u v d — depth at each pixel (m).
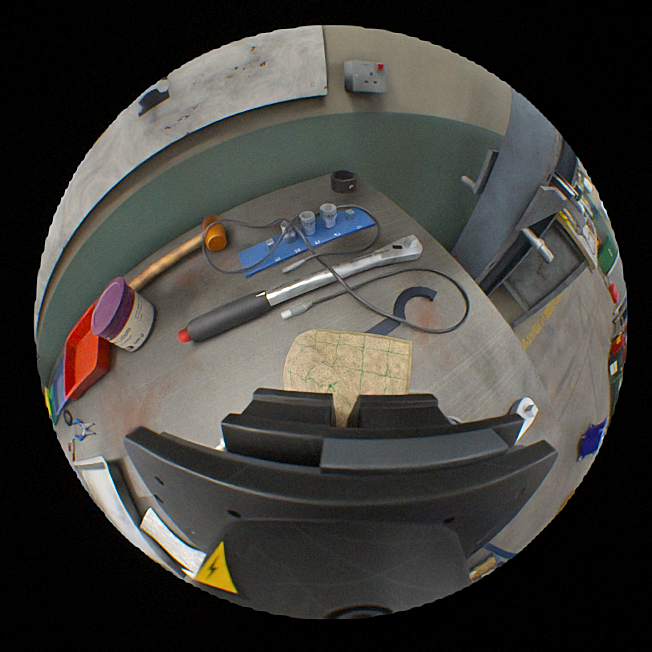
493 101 0.264
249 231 0.350
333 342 0.243
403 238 0.301
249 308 0.246
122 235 0.280
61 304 0.220
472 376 0.221
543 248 0.256
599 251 1.444
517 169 0.203
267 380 0.234
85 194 0.128
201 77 0.110
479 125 0.390
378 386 0.212
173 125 0.172
